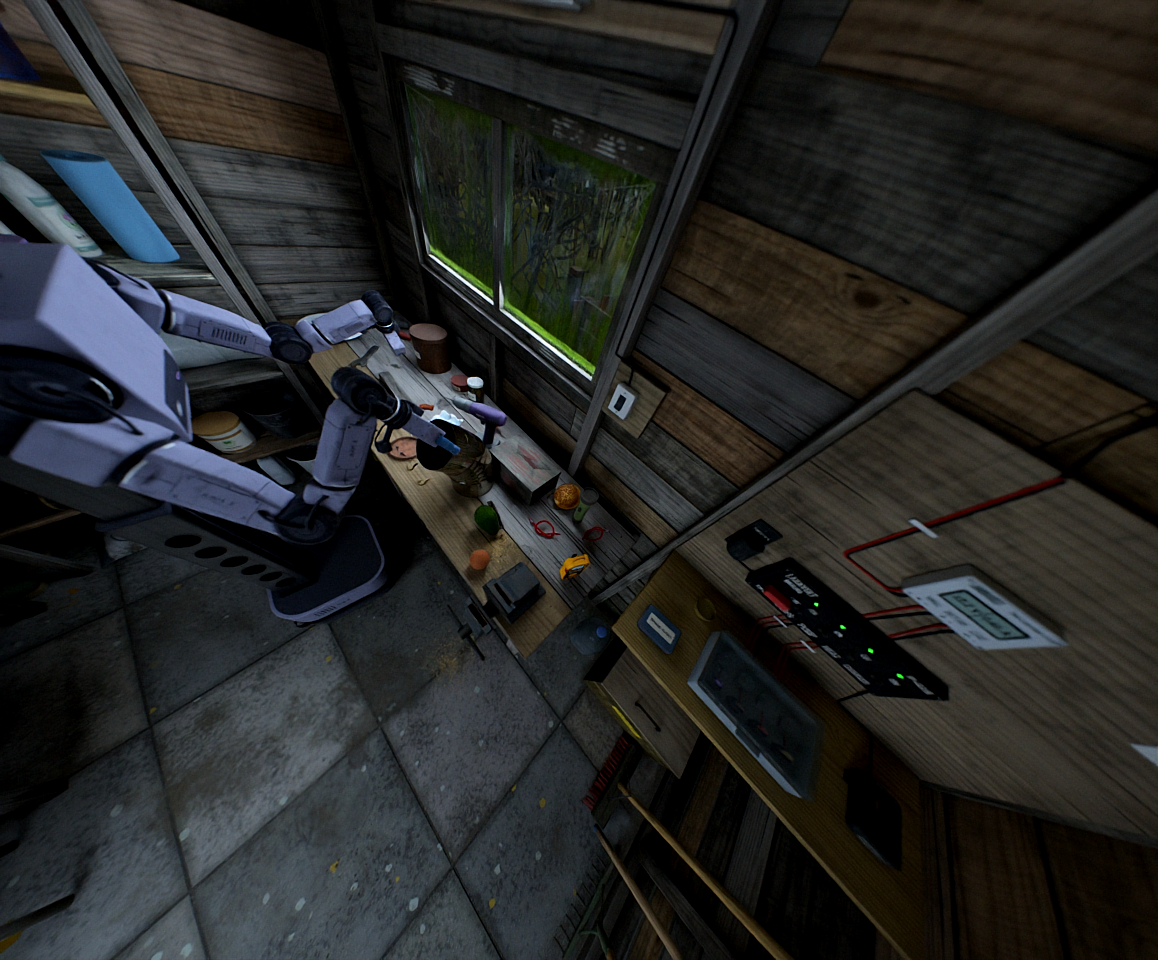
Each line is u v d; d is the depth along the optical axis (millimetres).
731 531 668
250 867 852
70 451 340
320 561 1199
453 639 1362
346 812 967
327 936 815
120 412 432
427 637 1340
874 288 368
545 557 854
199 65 758
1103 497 291
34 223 687
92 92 576
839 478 460
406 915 872
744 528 631
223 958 753
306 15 812
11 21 580
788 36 320
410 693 1202
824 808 549
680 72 394
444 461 831
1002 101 256
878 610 516
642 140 448
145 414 452
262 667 1133
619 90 420
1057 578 341
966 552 392
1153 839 392
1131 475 299
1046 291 265
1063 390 305
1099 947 377
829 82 314
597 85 436
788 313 445
